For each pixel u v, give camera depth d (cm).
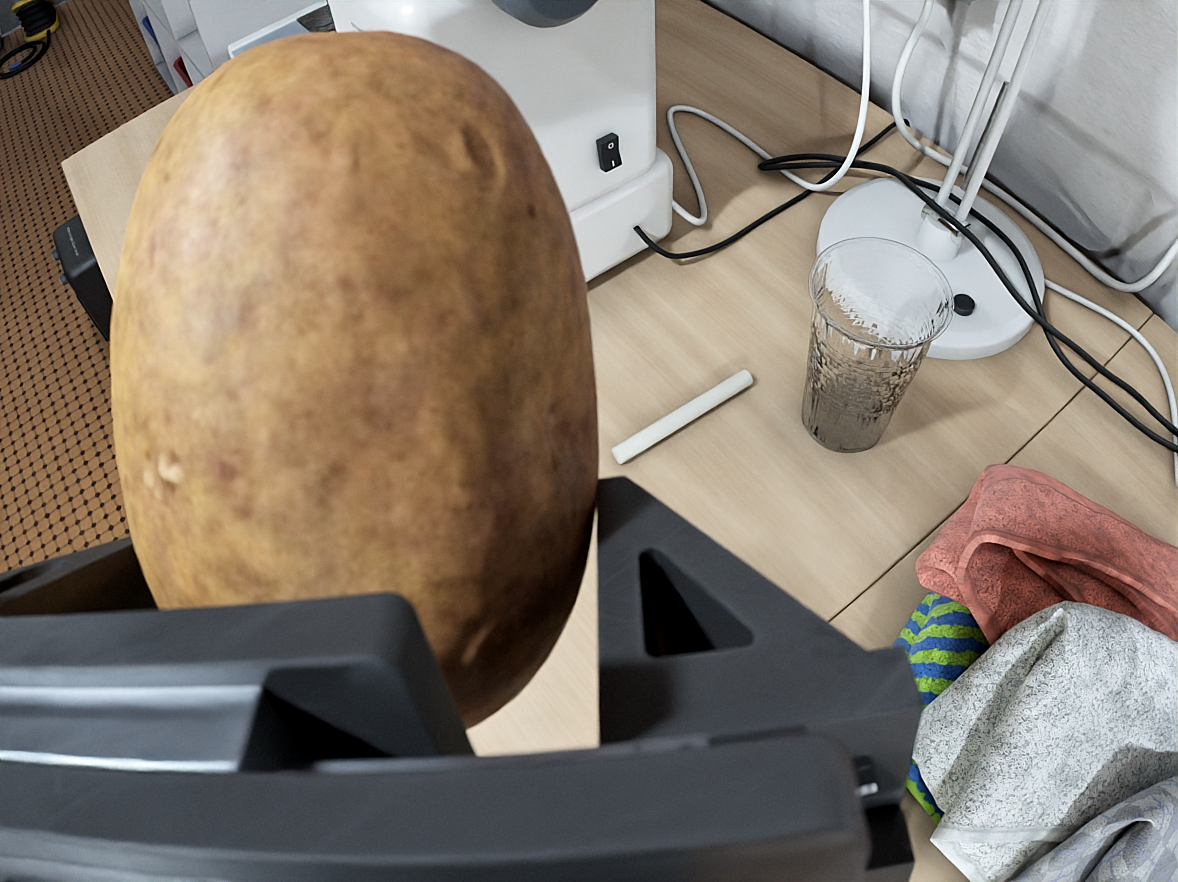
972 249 57.2
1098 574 40.0
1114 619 36.0
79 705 6.5
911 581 46.7
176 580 9.6
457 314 9.1
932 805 38.7
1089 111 55.1
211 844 5.0
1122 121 53.0
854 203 60.5
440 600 9.5
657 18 79.0
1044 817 34.9
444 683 7.4
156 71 219.4
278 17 128.9
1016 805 34.5
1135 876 31.4
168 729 6.2
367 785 5.3
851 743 8.2
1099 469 49.4
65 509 140.3
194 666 6.4
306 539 9.0
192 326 8.7
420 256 8.9
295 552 9.0
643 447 51.8
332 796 5.3
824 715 8.0
